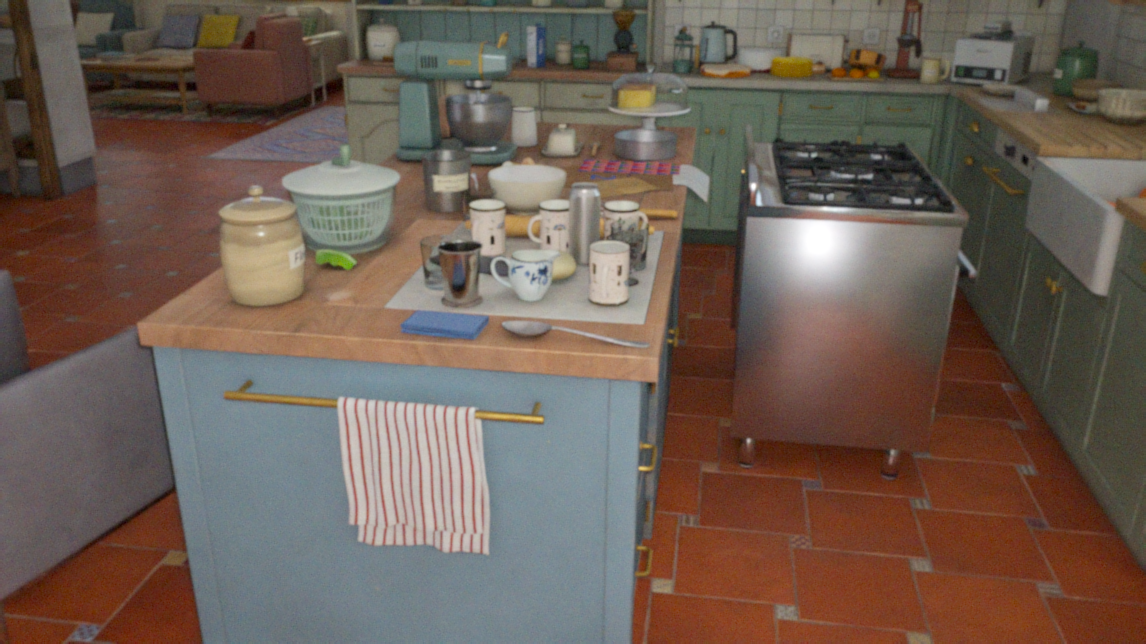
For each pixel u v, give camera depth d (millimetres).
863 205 2712
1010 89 4429
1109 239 2731
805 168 3181
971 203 4317
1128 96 3820
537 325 1725
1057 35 5086
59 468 2068
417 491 1742
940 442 3245
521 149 3171
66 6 6023
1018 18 5085
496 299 1879
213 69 8484
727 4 5279
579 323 1767
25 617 2394
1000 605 2459
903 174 3111
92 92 10026
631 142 3016
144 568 2578
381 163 2968
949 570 2593
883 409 2905
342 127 8315
